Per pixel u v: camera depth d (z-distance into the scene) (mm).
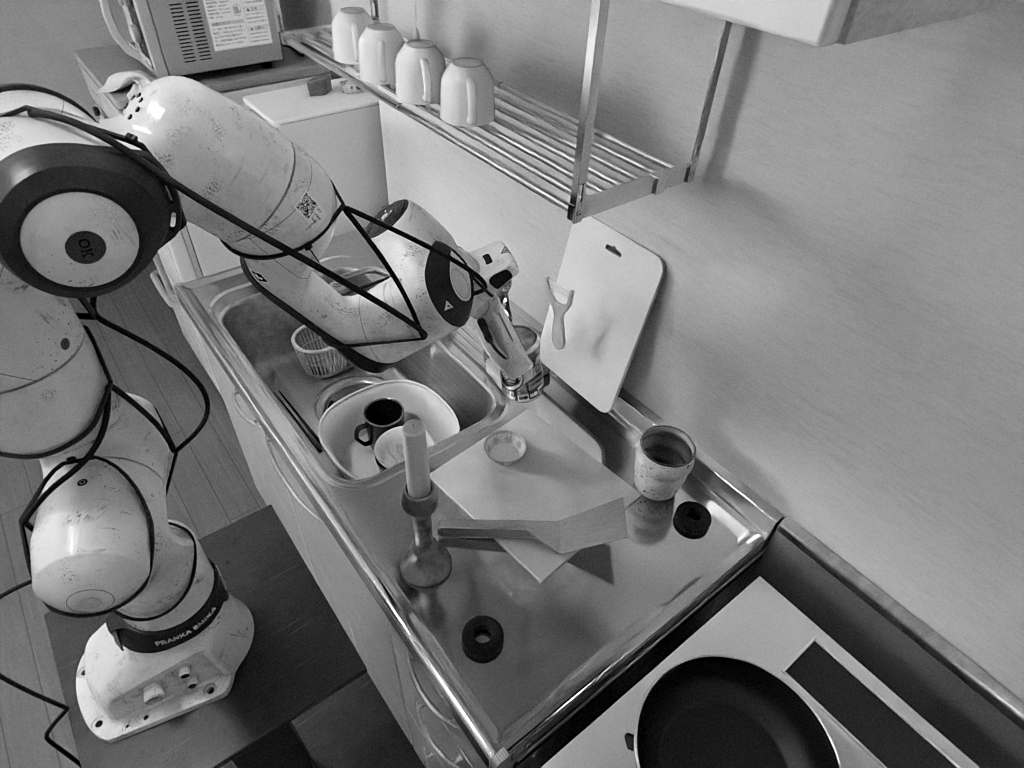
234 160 500
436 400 1309
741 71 738
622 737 763
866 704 802
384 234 756
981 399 670
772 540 981
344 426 1306
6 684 1532
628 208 970
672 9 776
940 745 769
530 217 1176
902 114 623
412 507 796
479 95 880
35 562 558
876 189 671
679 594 905
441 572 903
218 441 2132
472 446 1093
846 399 800
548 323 1171
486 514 991
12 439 516
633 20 827
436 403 1306
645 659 894
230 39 1585
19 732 1455
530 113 969
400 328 752
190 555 725
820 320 786
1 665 1564
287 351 1519
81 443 554
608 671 821
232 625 844
